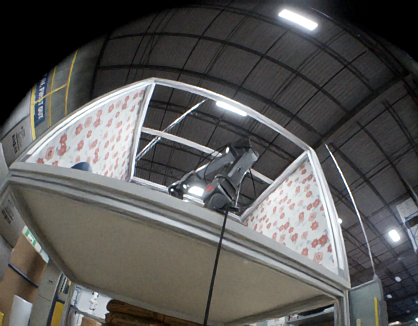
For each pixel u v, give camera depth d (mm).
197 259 526
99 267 672
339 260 624
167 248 485
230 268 554
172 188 713
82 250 536
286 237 1052
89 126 400
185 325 1339
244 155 521
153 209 327
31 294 1103
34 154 176
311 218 889
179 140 1031
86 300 4548
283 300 756
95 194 274
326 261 732
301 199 1010
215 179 494
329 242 741
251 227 1559
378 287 2326
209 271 589
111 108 448
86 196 256
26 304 755
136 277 722
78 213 342
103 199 275
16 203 198
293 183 1137
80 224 387
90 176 257
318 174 847
